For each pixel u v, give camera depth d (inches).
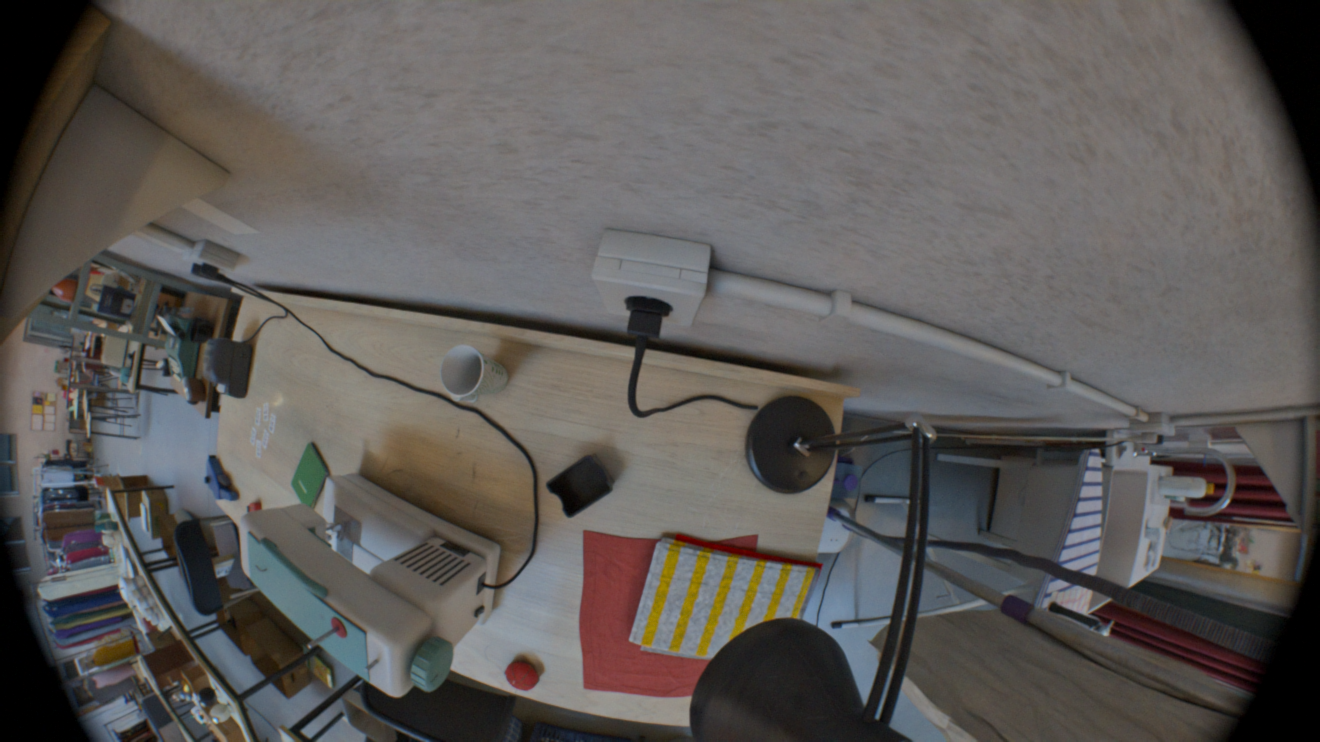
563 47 3.32
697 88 3.90
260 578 7.97
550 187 6.98
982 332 9.09
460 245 10.76
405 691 8.28
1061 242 3.75
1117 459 16.19
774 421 20.02
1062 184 2.69
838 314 9.35
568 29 3.02
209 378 15.91
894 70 2.66
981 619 13.75
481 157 5.89
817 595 46.11
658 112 4.50
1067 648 7.69
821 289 9.80
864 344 14.08
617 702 17.60
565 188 6.98
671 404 20.87
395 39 2.69
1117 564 16.55
